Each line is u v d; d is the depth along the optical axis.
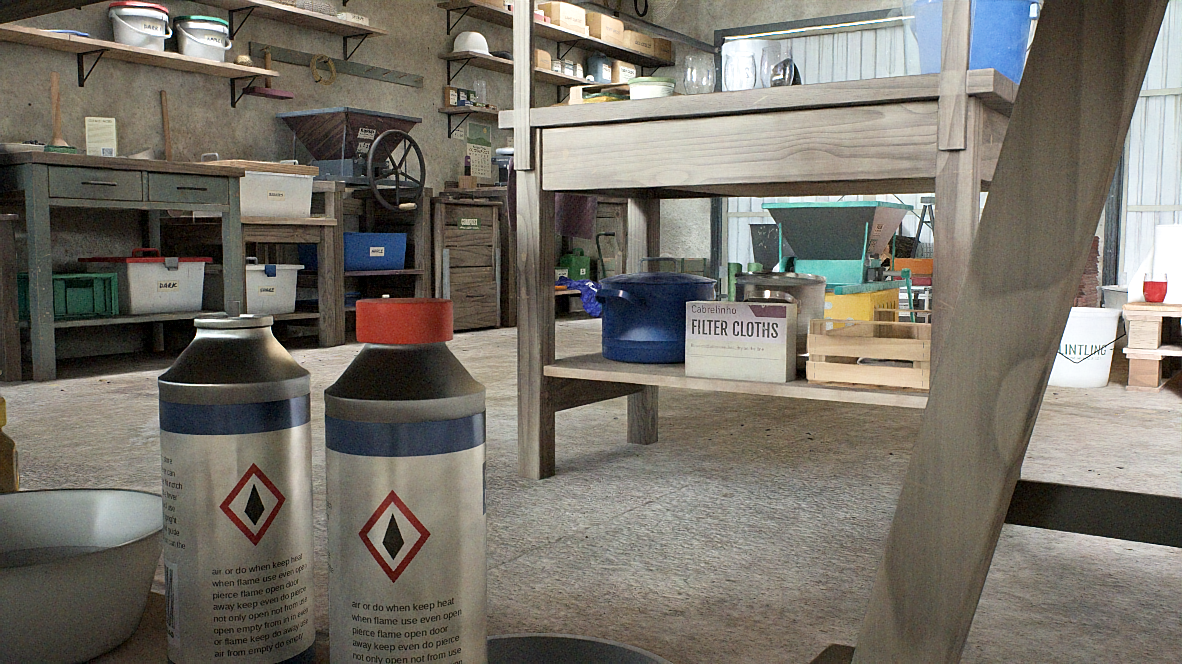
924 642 0.544
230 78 4.966
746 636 1.272
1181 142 6.412
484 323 5.777
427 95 6.138
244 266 4.413
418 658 0.421
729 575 1.506
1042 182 0.496
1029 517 0.555
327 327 4.824
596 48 7.456
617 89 2.257
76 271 4.370
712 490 2.028
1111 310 3.610
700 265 7.928
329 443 0.428
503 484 2.075
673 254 8.367
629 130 1.947
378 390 0.415
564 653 0.766
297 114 5.043
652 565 1.553
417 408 0.412
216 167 4.160
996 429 0.516
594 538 1.695
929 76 1.612
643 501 1.940
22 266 4.178
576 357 2.261
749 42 2.036
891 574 0.551
